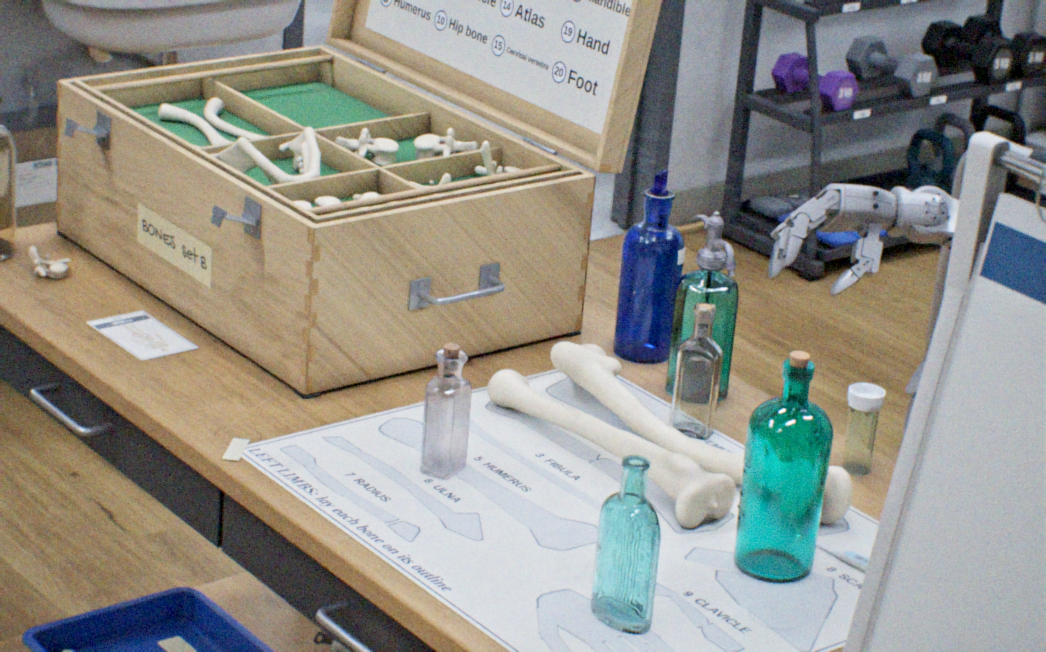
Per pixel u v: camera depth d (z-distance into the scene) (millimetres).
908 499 2120
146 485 2759
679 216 5644
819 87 5412
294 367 2731
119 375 2746
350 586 2448
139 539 4072
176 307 2922
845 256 5477
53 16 4188
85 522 4112
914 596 2101
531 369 2853
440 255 2778
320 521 2457
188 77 3120
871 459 2697
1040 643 2000
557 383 2819
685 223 5665
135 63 4417
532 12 3021
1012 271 2024
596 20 2932
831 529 2528
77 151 3053
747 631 2315
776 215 5626
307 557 2505
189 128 3058
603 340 2952
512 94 3053
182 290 2903
